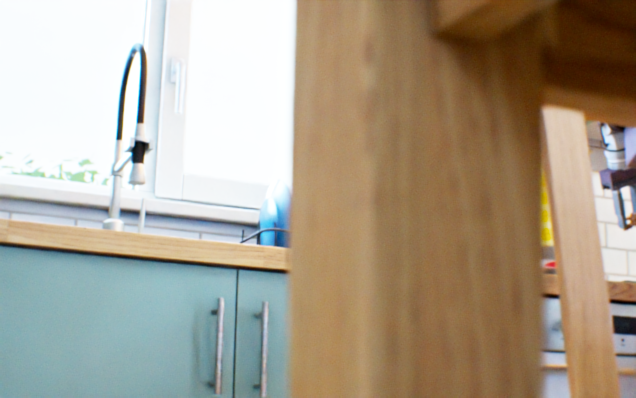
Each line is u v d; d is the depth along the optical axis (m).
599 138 3.122
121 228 2.379
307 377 0.340
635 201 2.650
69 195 2.443
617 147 2.583
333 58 0.347
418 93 0.328
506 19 0.322
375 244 0.311
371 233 0.312
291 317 0.357
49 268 1.823
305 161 0.359
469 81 0.336
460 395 0.312
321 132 0.349
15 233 1.796
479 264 0.324
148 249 1.883
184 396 1.865
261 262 1.961
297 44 0.379
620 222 2.647
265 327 1.907
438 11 0.332
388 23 0.329
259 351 1.939
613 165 2.608
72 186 2.613
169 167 2.701
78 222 2.467
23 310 1.789
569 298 0.761
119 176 2.412
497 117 0.338
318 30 0.362
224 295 1.937
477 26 0.327
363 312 0.308
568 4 0.390
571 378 0.744
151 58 2.772
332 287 0.329
